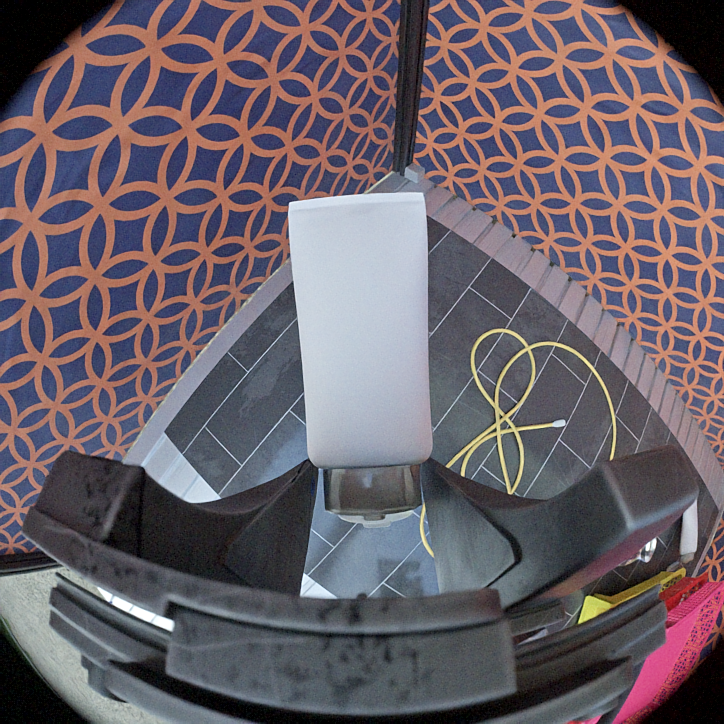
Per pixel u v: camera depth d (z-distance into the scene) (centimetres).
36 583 85.1
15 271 13.2
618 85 15.5
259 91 22.8
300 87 26.0
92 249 20.6
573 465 41.5
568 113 25.2
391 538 40.0
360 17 20.3
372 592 37.8
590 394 44.3
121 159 17.1
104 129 13.3
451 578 8.6
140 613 35.0
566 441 42.6
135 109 14.3
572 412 43.7
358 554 39.4
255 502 7.5
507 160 40.0
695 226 21.2
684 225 23.0
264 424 44.3
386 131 45.0
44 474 25.9
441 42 26.2
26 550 22.9
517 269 51.7
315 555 39.4
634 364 45.5
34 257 14.7
